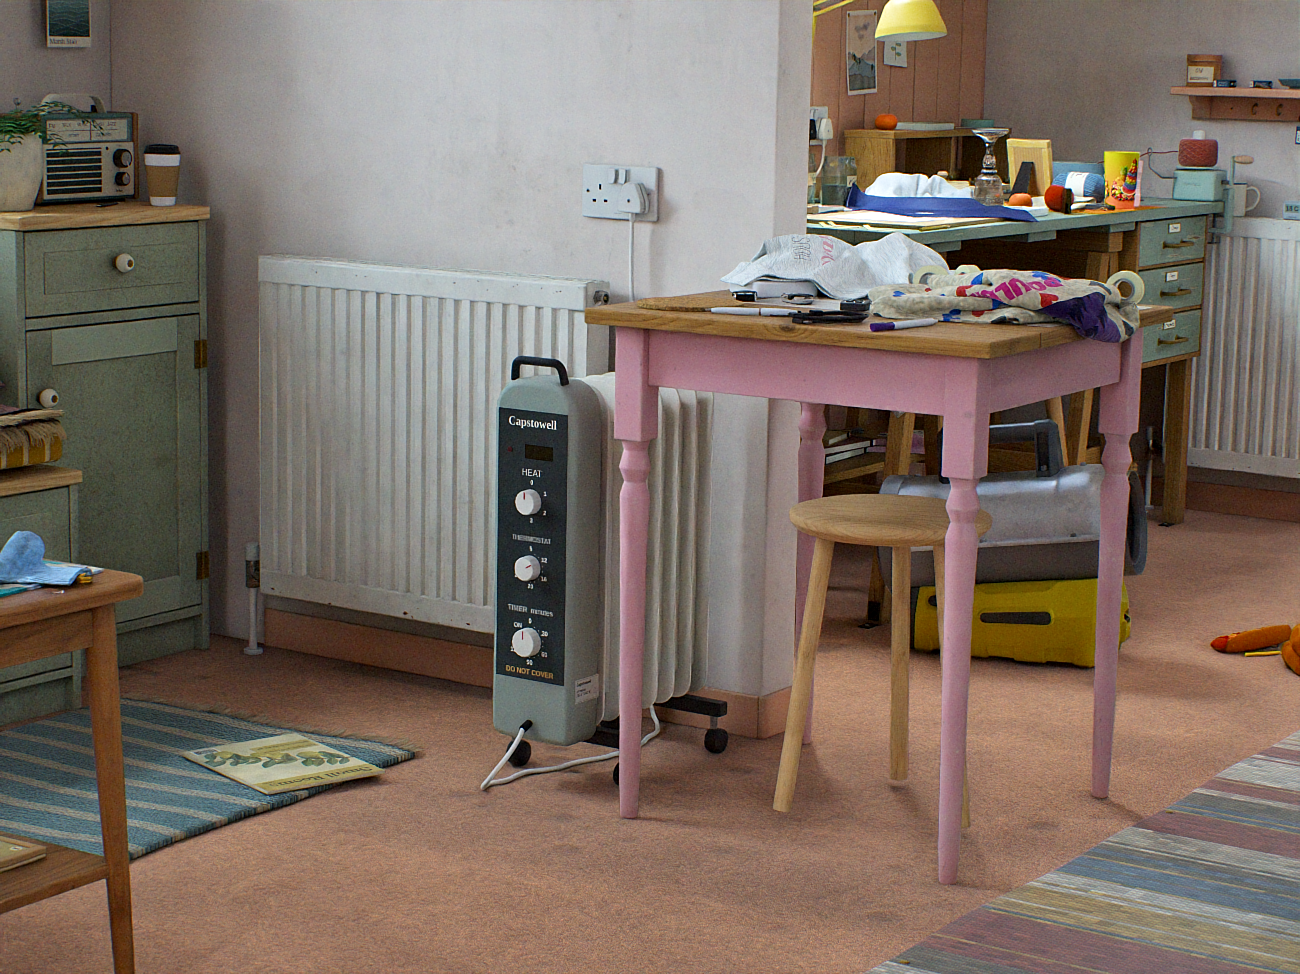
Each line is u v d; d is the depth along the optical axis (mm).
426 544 4657
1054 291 3704
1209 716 4632
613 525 4111
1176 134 6618
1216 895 3636
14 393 4529
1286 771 4271
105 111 4872
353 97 4740
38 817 3879
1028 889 3646
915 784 4169
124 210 4672
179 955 3331
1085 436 6011
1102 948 3412
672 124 4368
